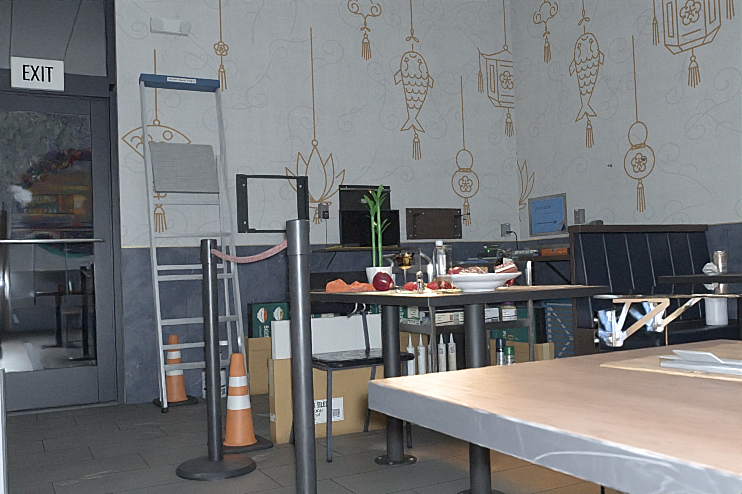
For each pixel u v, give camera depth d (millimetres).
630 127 5298
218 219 5200
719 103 4635
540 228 6203
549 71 6058
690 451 459
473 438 633
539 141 6191
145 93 4995
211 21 5229
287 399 3604
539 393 690
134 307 4898
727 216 4604
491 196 6323
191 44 5156
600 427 537
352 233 5596
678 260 4542
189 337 5061
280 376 3592
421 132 6016
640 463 467
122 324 4916
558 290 2444
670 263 4504
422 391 727
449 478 2881
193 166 5004
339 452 3364
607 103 5492
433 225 6013
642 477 466
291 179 5470
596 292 2523
